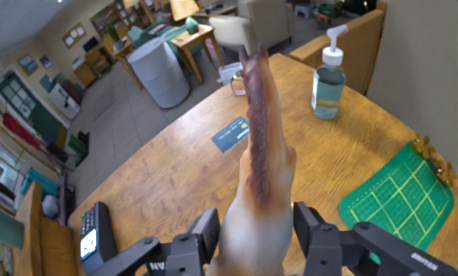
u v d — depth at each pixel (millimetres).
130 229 301
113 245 276
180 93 1924
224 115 409
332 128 321
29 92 1745
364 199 233
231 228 103
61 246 256
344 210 235
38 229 204
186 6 1442
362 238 58
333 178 269
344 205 239
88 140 2233
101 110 2667
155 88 1734
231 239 97
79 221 340
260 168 92
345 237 67
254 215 97
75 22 2884
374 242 51
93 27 3396
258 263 85
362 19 558
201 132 397
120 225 311
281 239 95
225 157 345
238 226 100
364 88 1077
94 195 377
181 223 289
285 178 101
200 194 313
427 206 181
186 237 76
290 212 109
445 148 690
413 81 744
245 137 360
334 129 319
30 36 1674
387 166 247
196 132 401
